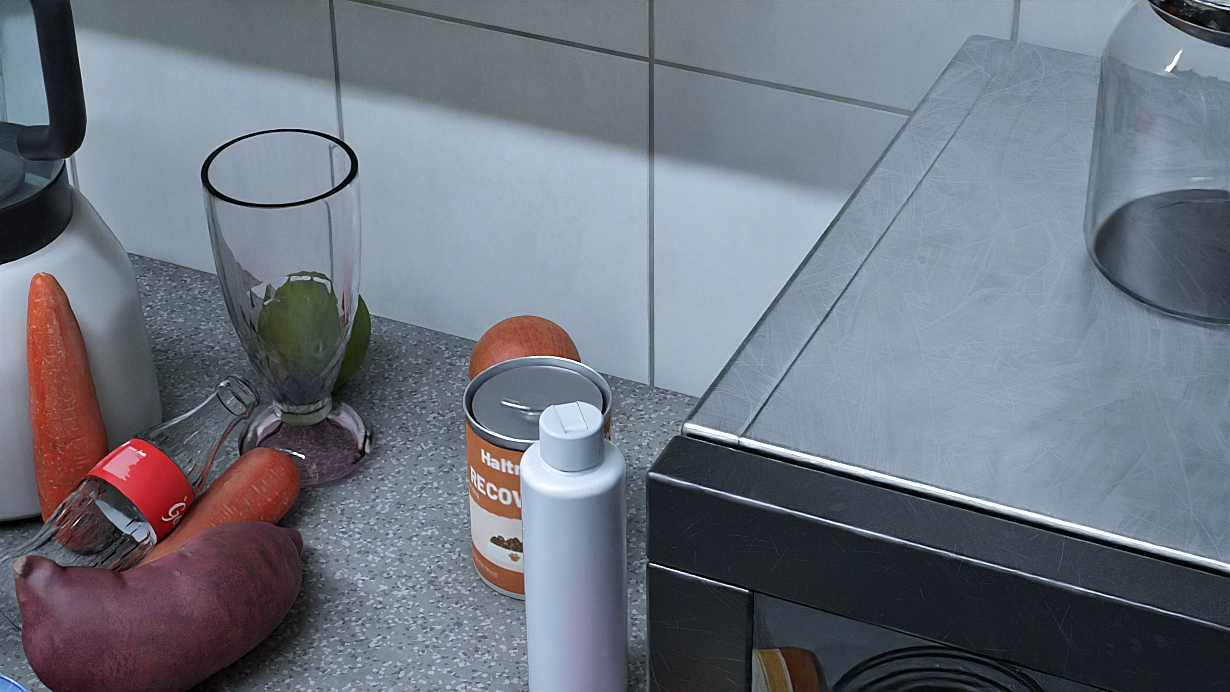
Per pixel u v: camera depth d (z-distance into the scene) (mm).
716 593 959
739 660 972
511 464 1278
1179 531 907
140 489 1304
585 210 1450
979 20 1278
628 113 1401
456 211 1491
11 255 1325
